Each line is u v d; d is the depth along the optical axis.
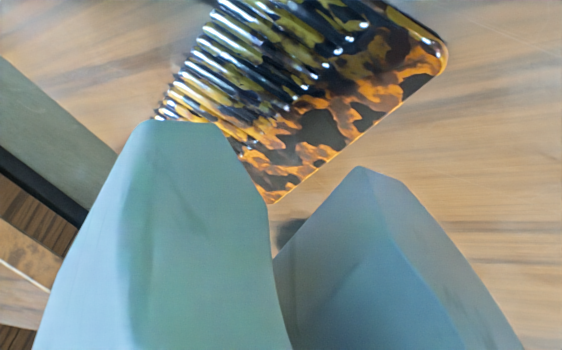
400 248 0.135
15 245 0.548
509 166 0.191
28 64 0.244
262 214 0.121
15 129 2.316
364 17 0.157
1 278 0.585
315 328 0.155
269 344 0.099
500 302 0.265
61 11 0.208
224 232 0.113
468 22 0.152
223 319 0.099
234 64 0.192
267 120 0.212
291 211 0.266
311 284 0.160
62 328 0.124
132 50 0.212
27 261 0.554
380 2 0.154
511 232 0.219
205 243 0.109
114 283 0.100
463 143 0.190
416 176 0.212
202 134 0.134
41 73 0.247
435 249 0.142
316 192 0.245
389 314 0.137
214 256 0.107
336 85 0.182
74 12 0.206
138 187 0.114
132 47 0.210
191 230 0.110
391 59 0.165
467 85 0.169
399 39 0.158
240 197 0.122
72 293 0.126
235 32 0.180
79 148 2.251
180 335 0.093
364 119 0.189
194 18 0.187
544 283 0.240
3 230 0.541
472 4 0.147
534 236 0.216
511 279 0.246
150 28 0.199
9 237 0.544
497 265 0.241
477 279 0.140
